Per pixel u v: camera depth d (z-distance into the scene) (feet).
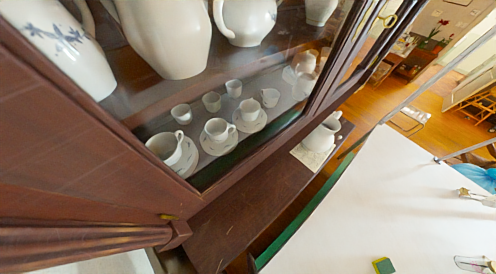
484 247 2.199
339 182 2.963
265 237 4.497
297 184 2.492
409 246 2.257
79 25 0.383
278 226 4.690
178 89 0.541
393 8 1.054
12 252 0.208
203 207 1.188
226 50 0.749
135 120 0.484
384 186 2.912
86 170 0.286
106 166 0.316
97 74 0.447
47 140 0.205
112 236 0.431
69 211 0.331
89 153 0.268
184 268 2.307
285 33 0.951
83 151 0.257
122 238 0.464
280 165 2.694
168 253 2.210
